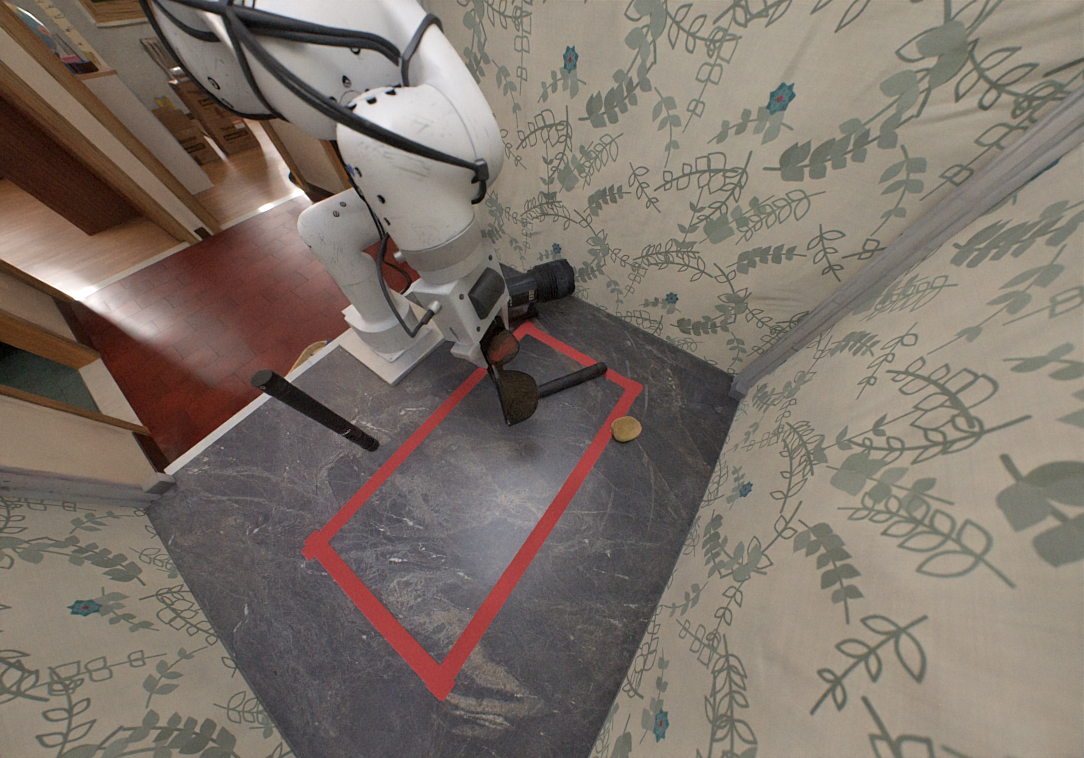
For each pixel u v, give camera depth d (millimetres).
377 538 426
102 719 224
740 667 212
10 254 1994
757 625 222
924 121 236
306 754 304
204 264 1905
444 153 164
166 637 310
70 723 210
